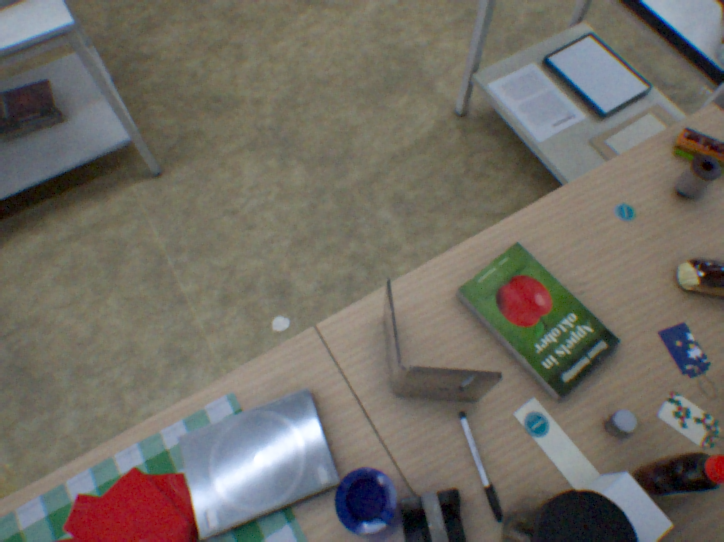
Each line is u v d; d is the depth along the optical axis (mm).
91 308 1782
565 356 777
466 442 750
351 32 2336
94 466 733
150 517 696
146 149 1871
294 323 1765
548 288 823
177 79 2214
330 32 2335
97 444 1599
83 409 1642
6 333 1744
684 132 954
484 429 758
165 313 1777
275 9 2394
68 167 1791
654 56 2286
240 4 2406
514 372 793
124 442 747
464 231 1916
